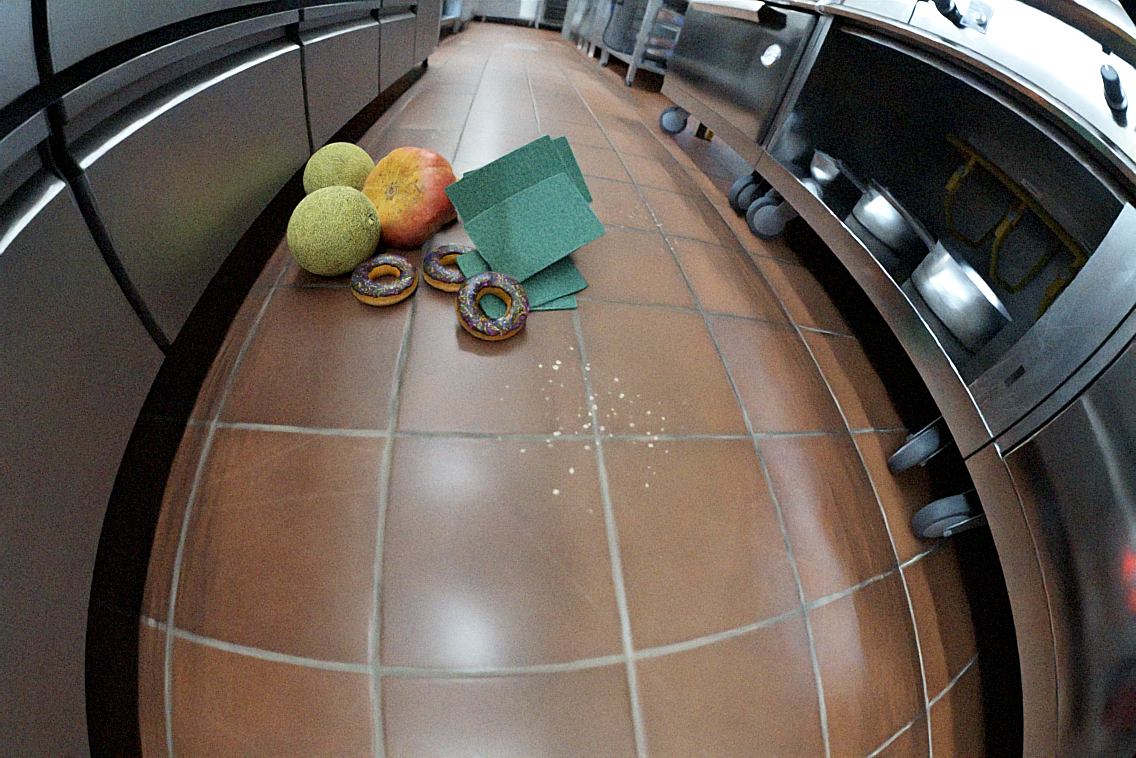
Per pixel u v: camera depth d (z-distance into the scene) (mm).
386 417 437
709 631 357
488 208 575
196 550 289
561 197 573
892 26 326
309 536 338
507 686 298
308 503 357
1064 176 200
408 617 318
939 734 255
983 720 249
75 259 154
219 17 244
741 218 1000
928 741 252
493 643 320
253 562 305
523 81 1610
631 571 387
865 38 434
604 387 526
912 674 326
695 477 470
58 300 142
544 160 559
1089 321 167
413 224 552
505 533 388
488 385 492
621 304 637
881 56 484
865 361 725
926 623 377
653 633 350
